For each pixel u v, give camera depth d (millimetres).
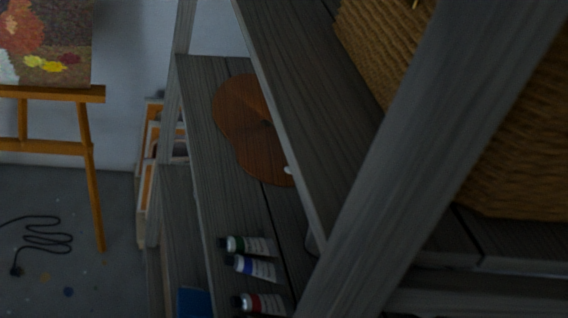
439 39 314
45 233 2034
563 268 443
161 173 1580
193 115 1184
